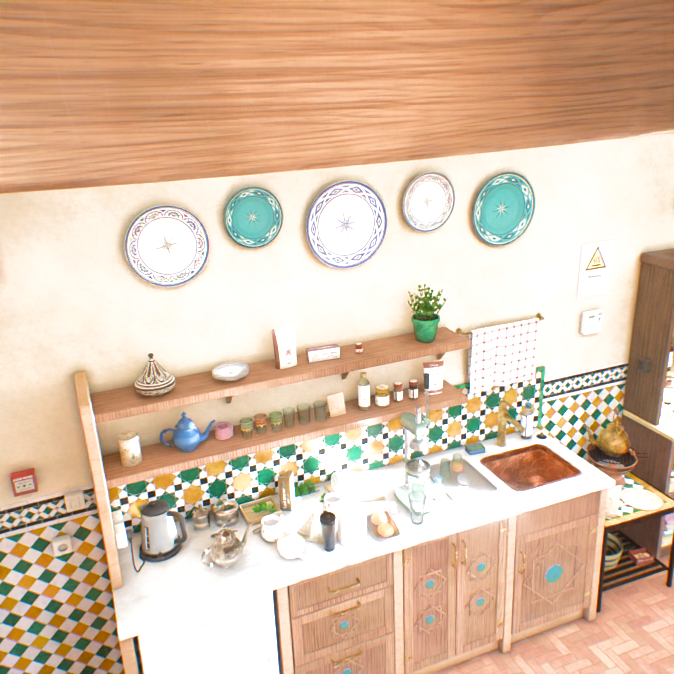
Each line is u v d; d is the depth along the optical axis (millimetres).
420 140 653
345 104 613
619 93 723
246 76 573
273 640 2999
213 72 562
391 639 3279
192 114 566
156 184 2745
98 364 2890
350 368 3107
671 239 3927
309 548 3047
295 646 3058
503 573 3438
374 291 3293
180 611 2729
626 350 4085
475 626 3490
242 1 554
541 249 3600
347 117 617
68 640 3262
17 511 2964
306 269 3116
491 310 3604
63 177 545
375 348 3272
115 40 528
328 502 3201
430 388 3448
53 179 543
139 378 2854
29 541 3029
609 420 4226
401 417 3265
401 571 3167
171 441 3113
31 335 2750
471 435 3823
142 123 554
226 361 3111
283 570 2921
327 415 3291
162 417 3079
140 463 2946
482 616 3487
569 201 3569
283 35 574
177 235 2832
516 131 690
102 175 555
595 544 3641
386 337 3406
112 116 544
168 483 3188
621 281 3890
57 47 516
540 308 3729
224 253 2943
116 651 3384
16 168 530
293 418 3275
